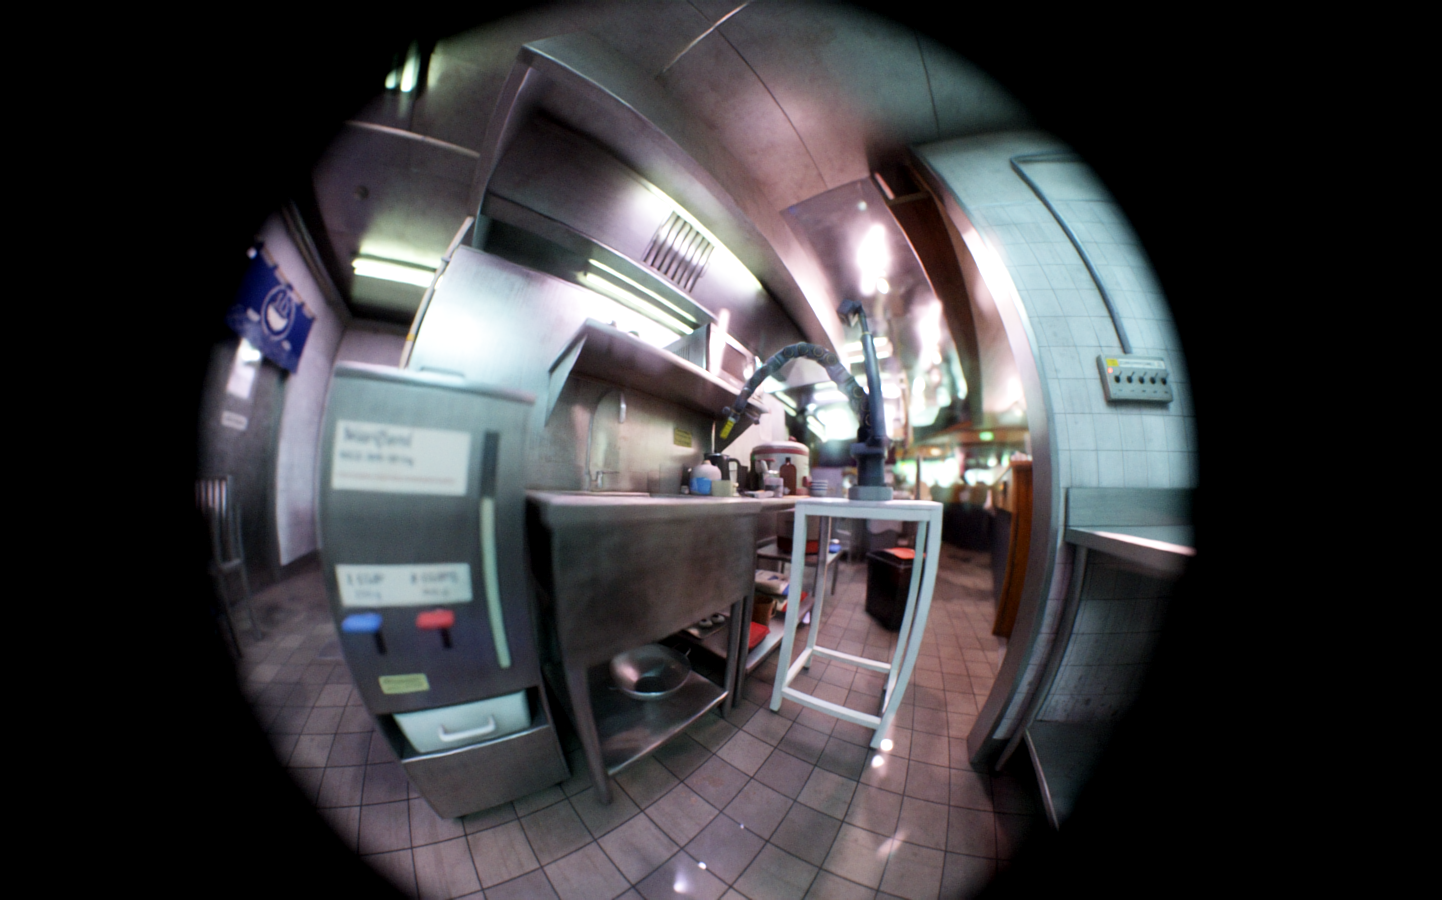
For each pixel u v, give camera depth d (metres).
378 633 0.184
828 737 0.569
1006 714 0.236
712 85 0.291
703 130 0.473
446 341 0.537
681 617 0.529
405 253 0.702
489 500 0.360
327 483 0.147
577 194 0.657
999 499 1.460
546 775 0.337
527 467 0.775
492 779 0.243
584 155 0.534
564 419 0.890
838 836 0.214
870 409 0.679
